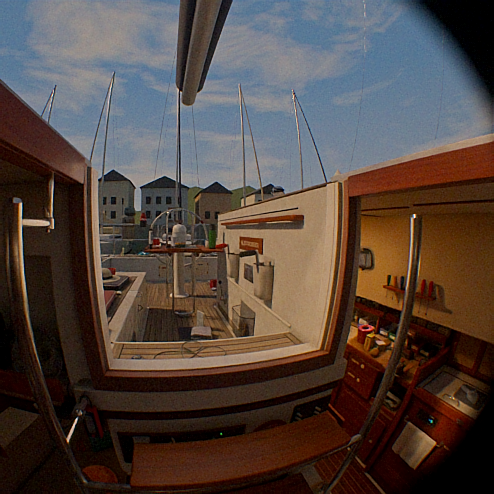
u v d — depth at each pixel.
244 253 1.197
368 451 0.884
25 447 0.766
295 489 0.487
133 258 3.731
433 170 0.284
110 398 0.525
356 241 0.612
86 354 0.516
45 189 0.376
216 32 0.961
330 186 0.653
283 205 1.059
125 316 1.163
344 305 0.600
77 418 0.407
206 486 0.342
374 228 1.297
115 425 0.561
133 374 0.547
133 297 1.519
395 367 0.382
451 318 0.694
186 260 3.887
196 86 1.522
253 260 1.471
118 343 0.854
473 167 0.188
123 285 1.848
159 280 3.856
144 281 2.320
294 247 0.964
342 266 0.600
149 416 0.554
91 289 0.521
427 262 0.877
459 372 0.646
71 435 0.351
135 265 3.790
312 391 0.619
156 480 0.345
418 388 0.701
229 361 0.634
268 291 1.179
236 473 0.365
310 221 0.837
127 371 0.574
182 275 2.947
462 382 0.561
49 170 0.346
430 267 0.856
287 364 0.589
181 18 0.886
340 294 0.597
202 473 0.371
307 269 0.858
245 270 1.587
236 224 1.752
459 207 0.503
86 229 0.509
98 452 0.976
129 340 1.259
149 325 1.999
